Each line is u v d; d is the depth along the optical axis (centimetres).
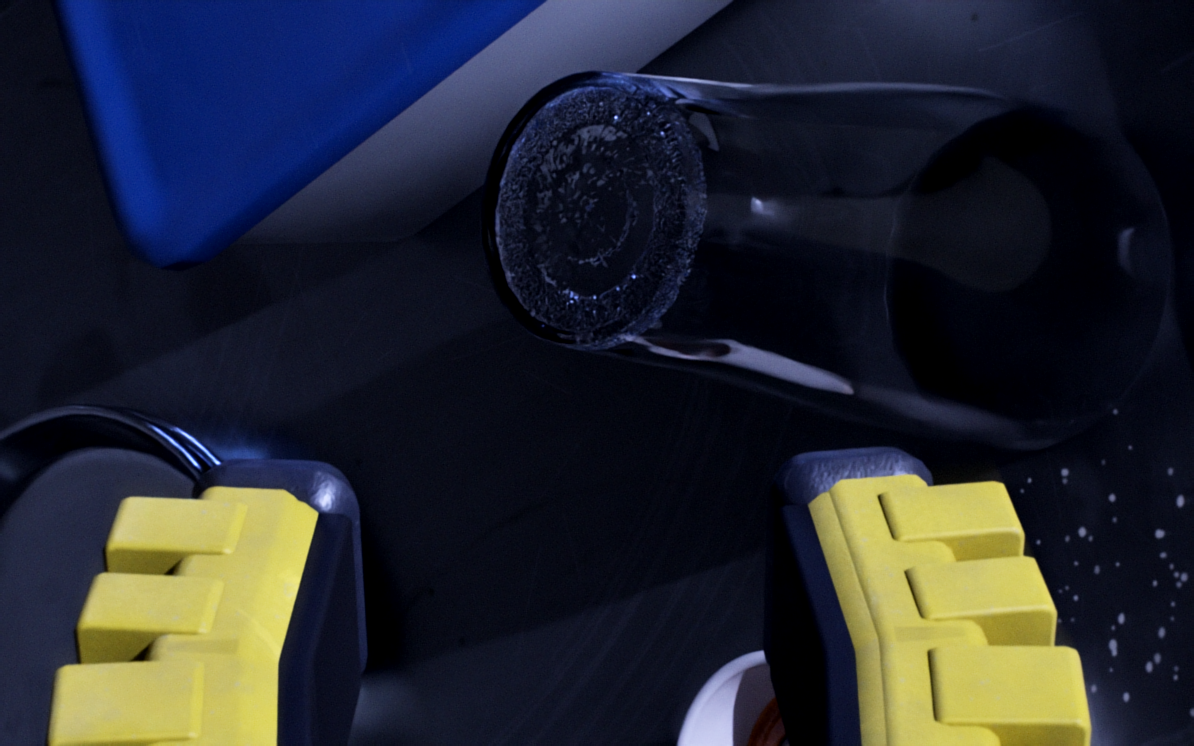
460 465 90.4
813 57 82.9
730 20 84.8
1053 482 77.2
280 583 25.9
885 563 26.0
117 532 26.3
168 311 99.2
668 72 86.2
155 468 97.5
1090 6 77.3
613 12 82.0
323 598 25.9
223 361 97.4
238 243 87.7
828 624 25.6
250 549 26.2
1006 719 24.3
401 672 91.4
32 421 99.0
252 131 83.8
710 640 83.9
